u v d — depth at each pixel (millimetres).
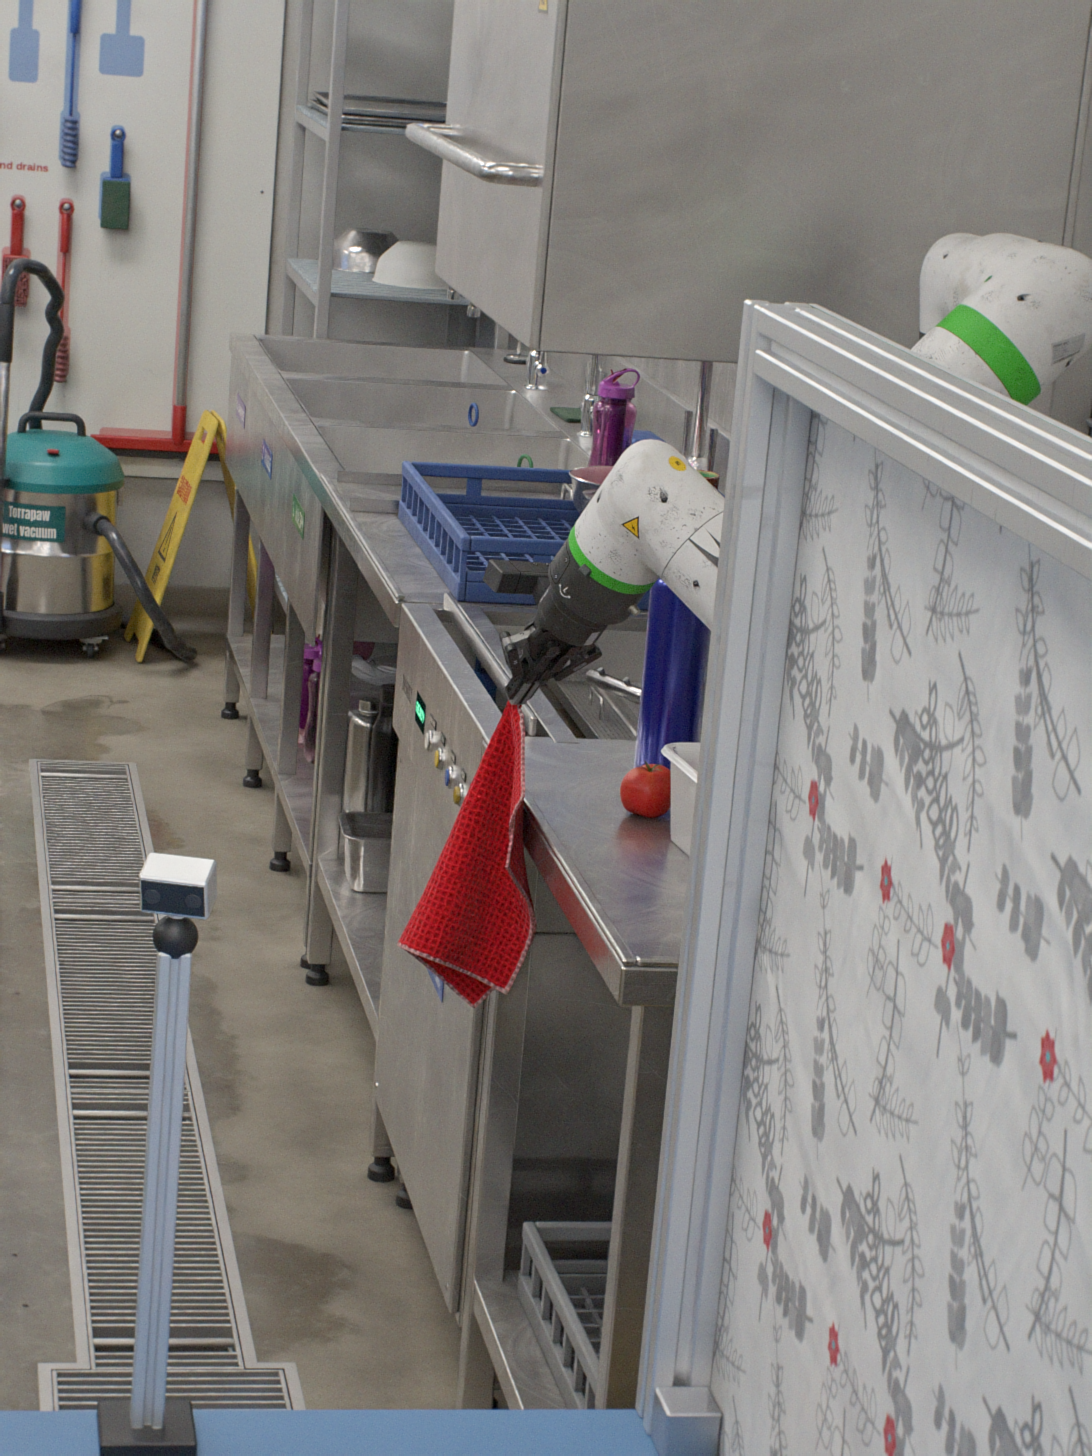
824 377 1771
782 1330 1896
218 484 8260
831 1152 1807
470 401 6708
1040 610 1495
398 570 4722
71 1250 4428
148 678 7765
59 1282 4324
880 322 3727
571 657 3399
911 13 3640
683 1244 2033
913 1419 1640
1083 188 3748
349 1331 4249
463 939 3506
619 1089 3914
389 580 4603
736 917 1984
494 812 3492
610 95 3603
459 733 3971
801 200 3673
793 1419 1865
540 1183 3928
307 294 7552
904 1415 1655
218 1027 5367
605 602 3289
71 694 7543
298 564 5778
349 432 6051
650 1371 2060
